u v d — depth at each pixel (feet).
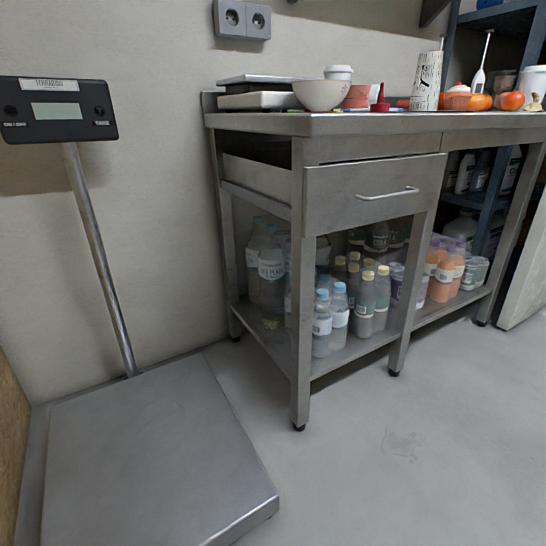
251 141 3.375
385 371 3.763
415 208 2.626
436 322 4.640
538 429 3.068
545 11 3.435
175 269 3.584
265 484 2.362
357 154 2.141
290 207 2.274
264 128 2.163
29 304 2.958
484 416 3.201
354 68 3.827
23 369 3.139
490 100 3.607
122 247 3.200
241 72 3.175
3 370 2.874
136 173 3.019
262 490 2.324
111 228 3.083
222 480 2.389
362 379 3.652
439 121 2.266
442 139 2.531
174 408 2.974
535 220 3.799
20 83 2.086
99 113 2.362
